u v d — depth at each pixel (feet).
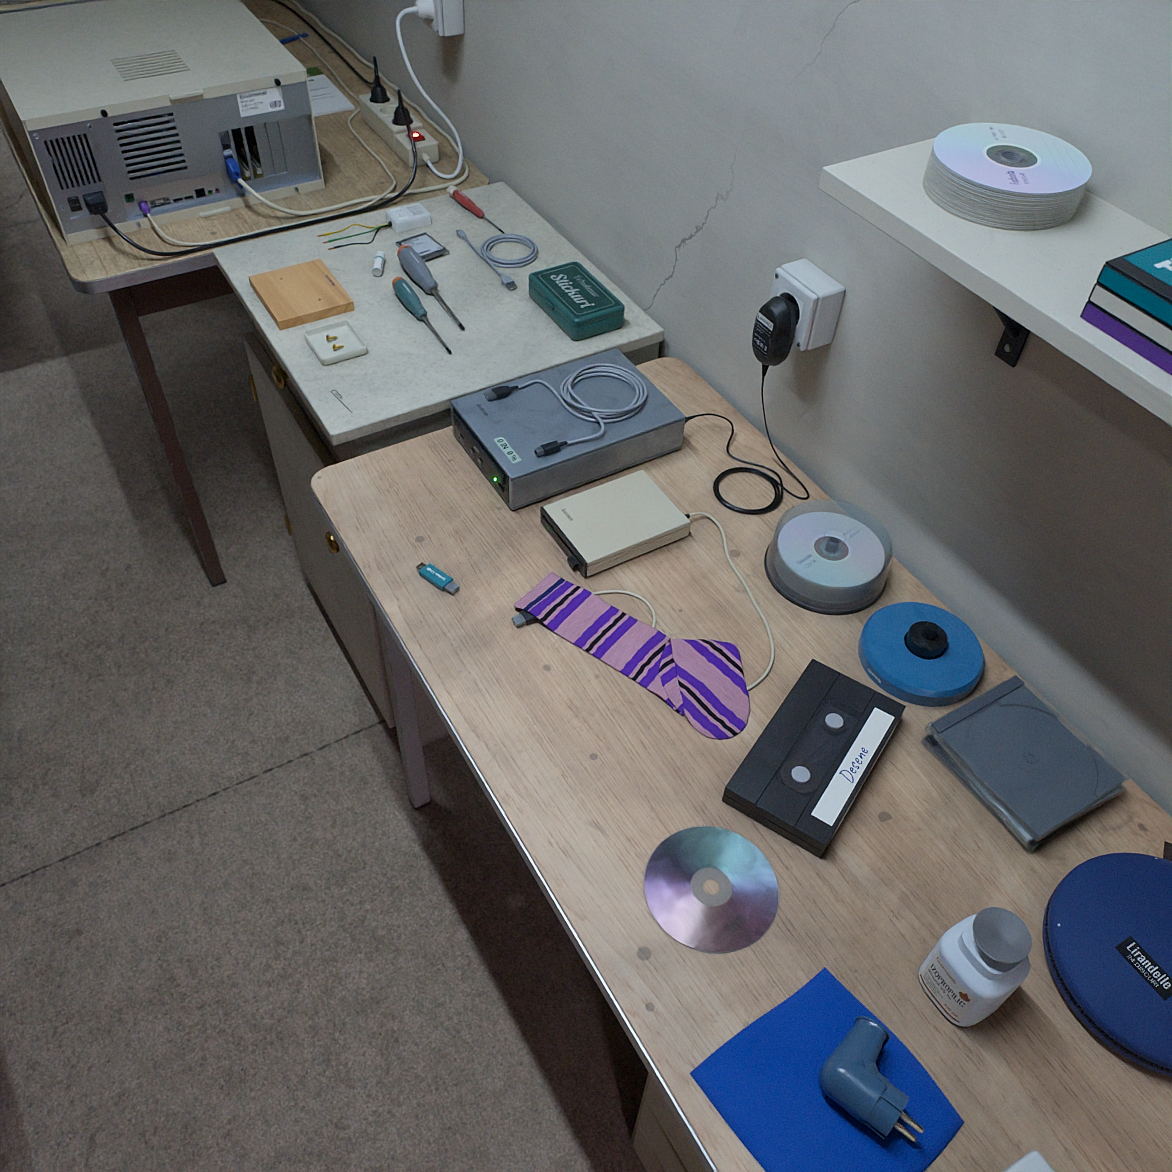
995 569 3.483
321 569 5.935
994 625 3.585
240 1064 4.853
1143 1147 2.523
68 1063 4.829
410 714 5.134
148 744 6.029
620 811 3.102
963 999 2.601
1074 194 2.505
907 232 2.554
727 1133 2.511
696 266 4.386
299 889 5.454
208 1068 4.836
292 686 6.348
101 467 7.640
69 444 7.802
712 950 2.816
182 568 6.982
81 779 5.855
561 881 2.942
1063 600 3.270
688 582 3.751
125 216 5.225
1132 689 3.156
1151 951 2.733
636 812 3.101
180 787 5.843
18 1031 4.918
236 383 8.383
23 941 5.213
